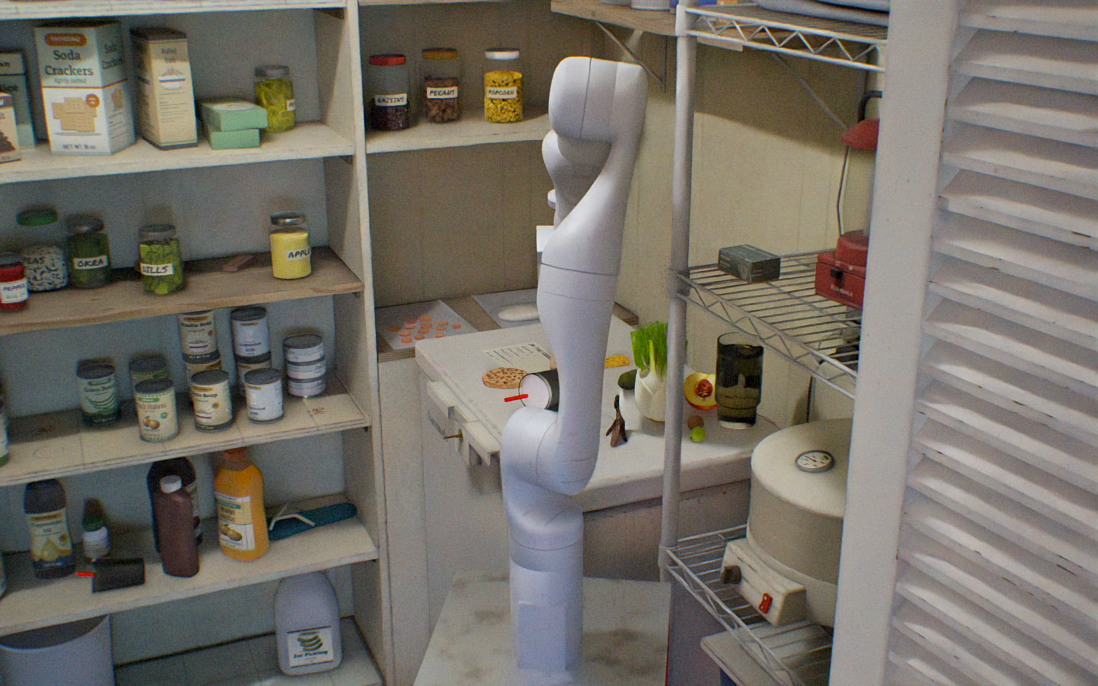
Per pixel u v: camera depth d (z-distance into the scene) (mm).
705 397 2164
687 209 1678
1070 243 640
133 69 2468
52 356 2585
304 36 2579
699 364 2547
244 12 2517
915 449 765
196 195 2596
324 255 2650
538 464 1432
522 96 2812
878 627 820
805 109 2074
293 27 2564
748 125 2247
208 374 2516
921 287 733
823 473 1640
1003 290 692
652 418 2115
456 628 1621
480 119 2636
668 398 1777
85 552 2593
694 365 2568
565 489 1438
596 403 1444
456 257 2875
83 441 2462
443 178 2800
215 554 2667
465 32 2712
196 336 2554
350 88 2350
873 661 831
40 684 2518
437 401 2296
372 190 2743
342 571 3022
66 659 2517
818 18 1453
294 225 2699
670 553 1844
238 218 2646
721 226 2387
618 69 1373
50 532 2533
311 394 2673
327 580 2832
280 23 2551
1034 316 668
